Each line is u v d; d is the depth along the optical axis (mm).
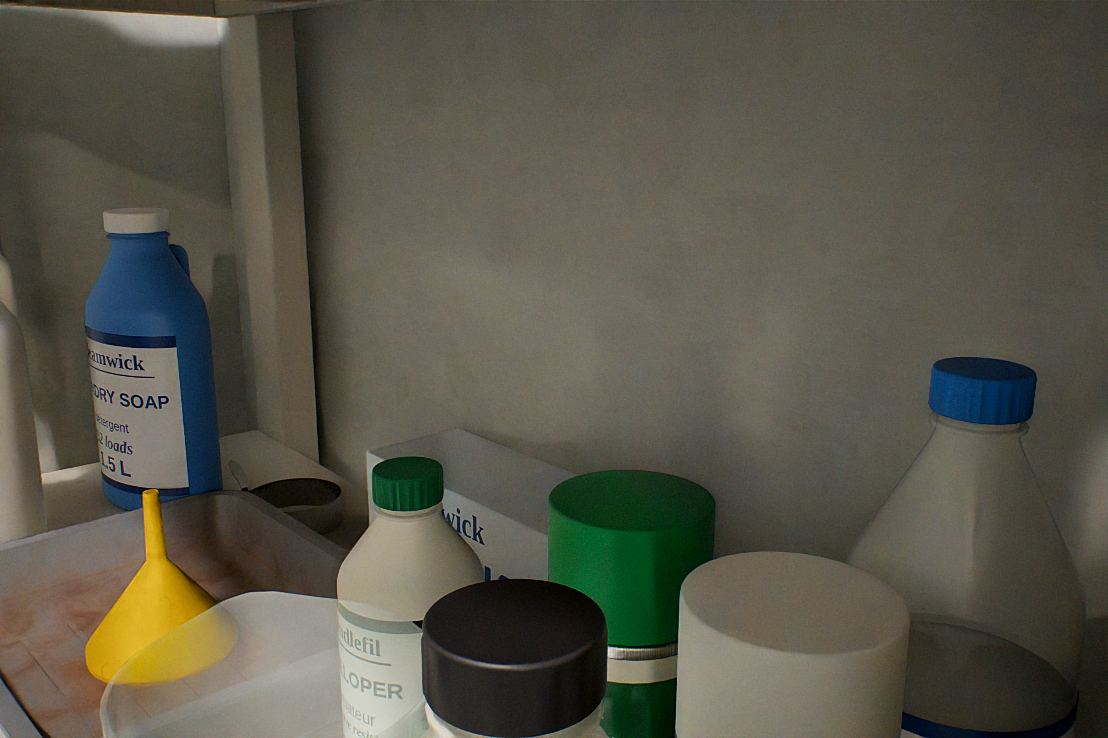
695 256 672
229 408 1277
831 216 587
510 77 789
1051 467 513
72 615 714
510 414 858
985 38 505
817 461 622
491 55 803
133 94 1139
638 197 703
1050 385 507
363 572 496
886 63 547
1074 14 473
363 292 1018
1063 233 491
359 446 1075
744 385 656
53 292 1126
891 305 567
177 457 870
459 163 859
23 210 1093
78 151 1115
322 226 1062
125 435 872
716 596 310
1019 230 506
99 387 881
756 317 640
